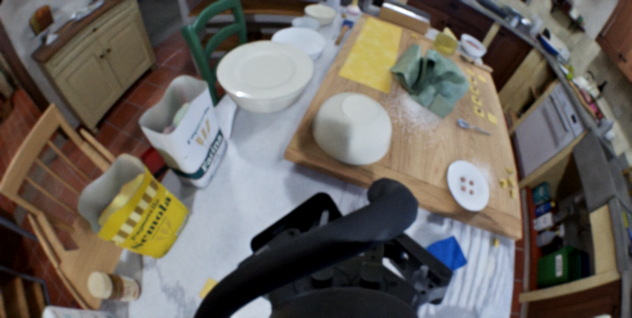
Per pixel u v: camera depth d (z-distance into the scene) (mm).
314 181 442
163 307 277
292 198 418
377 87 575
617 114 853
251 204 400
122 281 238
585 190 850
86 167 1153
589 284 584
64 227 450
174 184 393
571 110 1101
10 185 228
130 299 248
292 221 214
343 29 750
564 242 1188
